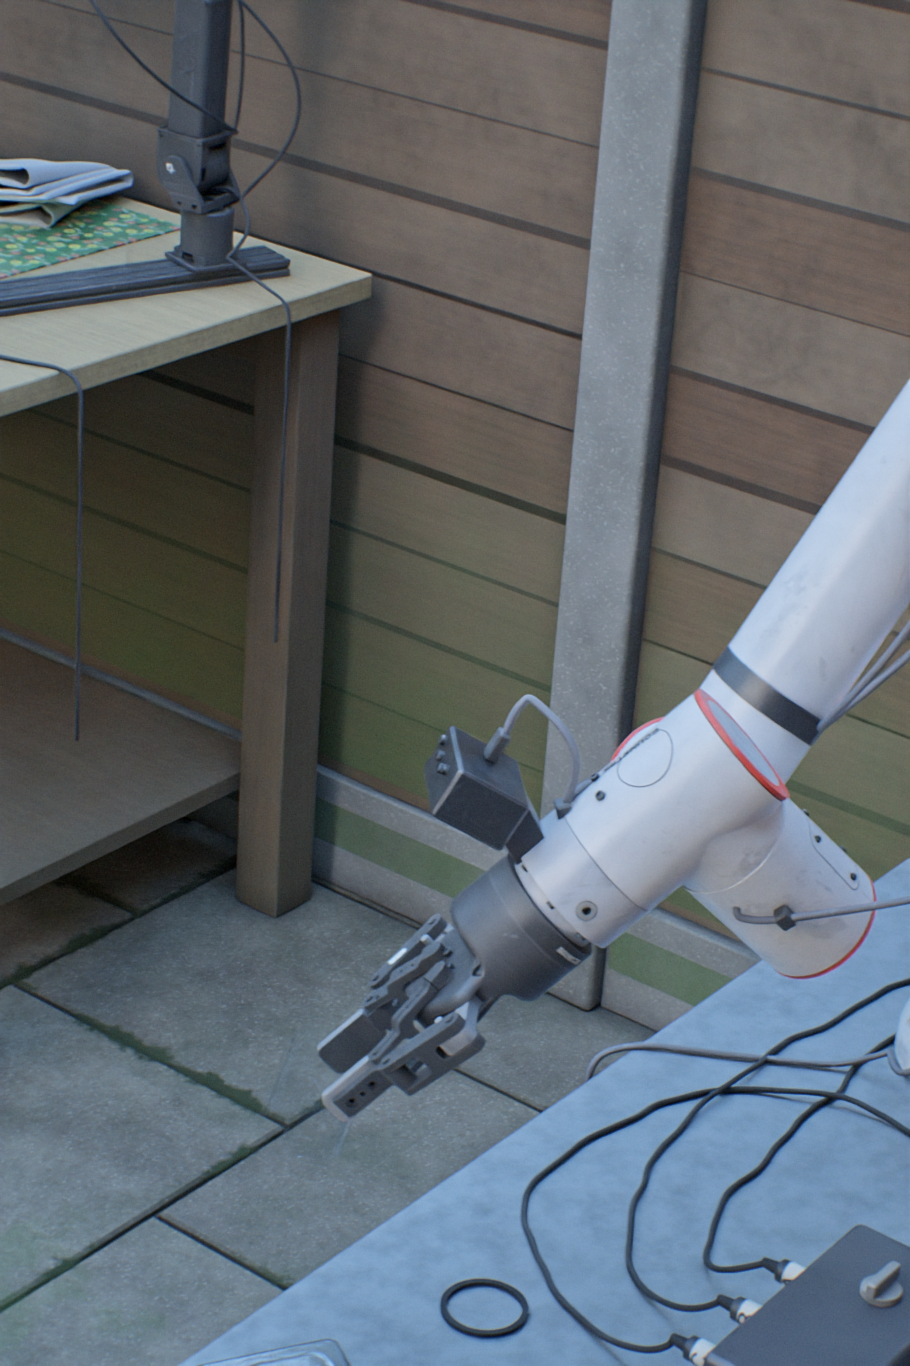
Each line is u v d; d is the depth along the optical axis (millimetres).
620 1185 1844
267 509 3486
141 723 3760
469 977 1637
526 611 3451
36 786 3584
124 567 3862
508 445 3391
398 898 3722
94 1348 2909
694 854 1619
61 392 3030
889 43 2925
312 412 3428
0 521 3988
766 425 3158
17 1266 3021
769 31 3006
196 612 3803
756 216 3084
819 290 3064
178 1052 3406
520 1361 1679
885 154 2966
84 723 3749
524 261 3294
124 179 3616
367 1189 3187
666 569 3303
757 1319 1630
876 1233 1711
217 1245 3082
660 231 3127
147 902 3717
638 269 3160
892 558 1724
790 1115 1930
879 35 2929
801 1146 1898
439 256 3368
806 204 3042
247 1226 3111
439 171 3330
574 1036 3499
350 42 3352
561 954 1634
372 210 3409
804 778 3273
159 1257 3051
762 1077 1970
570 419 3322
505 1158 1862
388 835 3698
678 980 3470
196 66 3206
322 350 3405
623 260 3169
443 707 3582
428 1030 1622
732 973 3415
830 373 3087
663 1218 1815
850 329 3055
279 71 3432
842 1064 1981
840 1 2944
